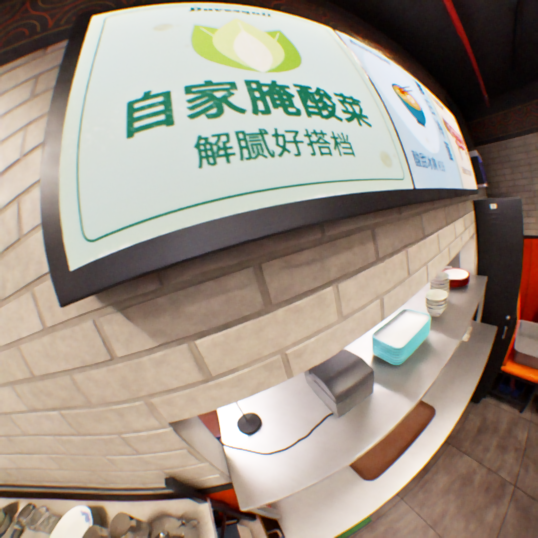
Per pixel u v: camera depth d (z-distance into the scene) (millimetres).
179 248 146
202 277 223
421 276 404
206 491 235
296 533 174
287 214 177
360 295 316
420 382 378
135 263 133
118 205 121
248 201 162
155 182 131
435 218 427
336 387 387
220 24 112
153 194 132
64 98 65
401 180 243
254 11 120
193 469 227
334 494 297
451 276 775
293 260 261
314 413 429
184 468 220
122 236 126
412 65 464
